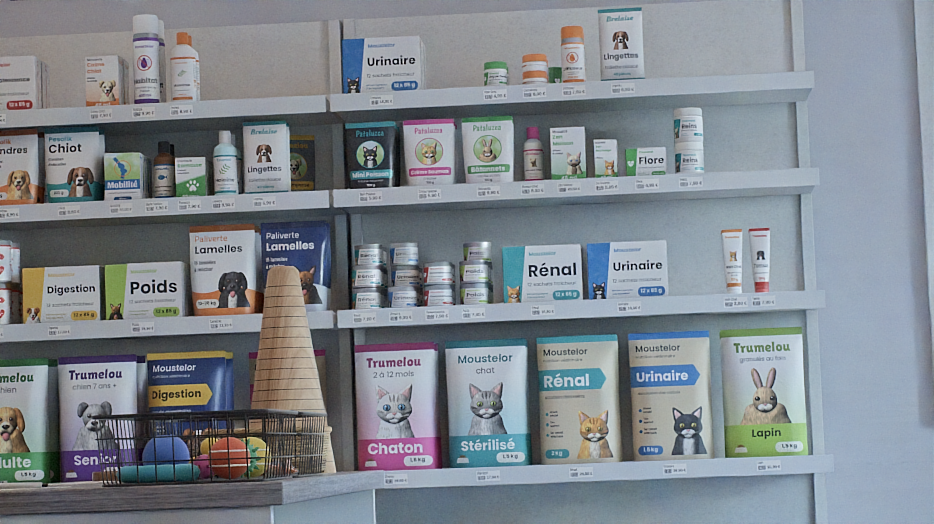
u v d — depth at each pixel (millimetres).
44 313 6011
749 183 5870
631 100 6060
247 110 5987
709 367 5914
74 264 6331
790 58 6217
